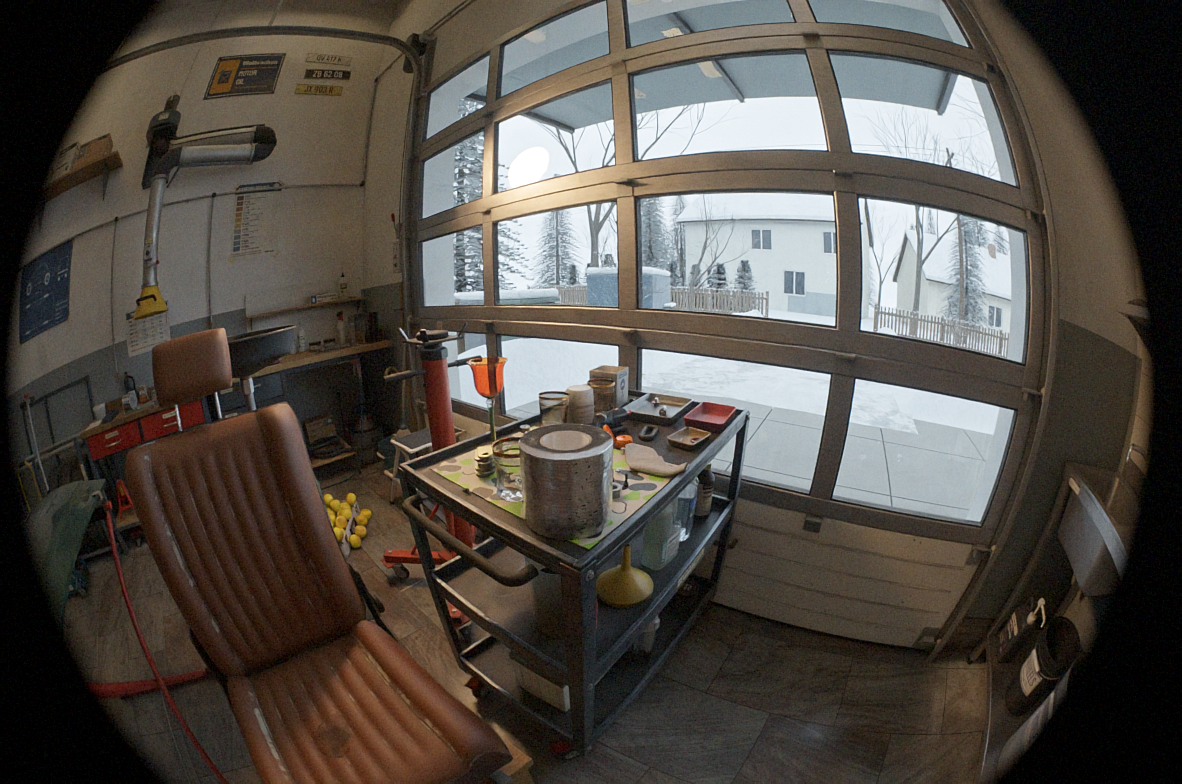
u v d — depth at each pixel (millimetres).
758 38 765
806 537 1092
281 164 1950
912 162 630
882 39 493
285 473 653
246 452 602
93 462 730
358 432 2577
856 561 977
